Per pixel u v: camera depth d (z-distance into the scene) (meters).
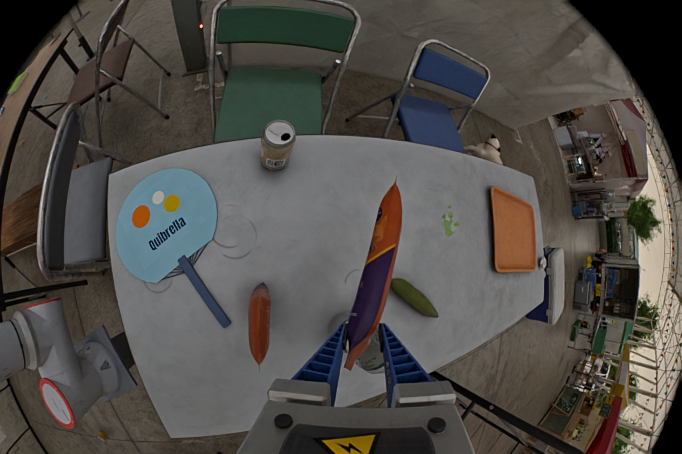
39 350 0.154
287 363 0.422
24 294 0.306
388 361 0.117
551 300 1.444
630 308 1.807
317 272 0.425
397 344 0.137
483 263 0.561
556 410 2.731
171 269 0.347
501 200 0.576
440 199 0.498
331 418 0.066
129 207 0.311
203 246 0.364
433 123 0.783
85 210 0.447
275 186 0.390
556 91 0.669
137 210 0.317
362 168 0.434
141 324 0.336
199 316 0.370
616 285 2.380
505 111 1.319
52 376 0.177
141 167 0.310
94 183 0.447
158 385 0.350
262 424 0.063
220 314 0.376
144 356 0.340
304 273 0.418
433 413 0.062
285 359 0.421
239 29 0.349
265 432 0.060
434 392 0.075
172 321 0.355
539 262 0.689
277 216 0.396
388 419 0.063
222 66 0.490
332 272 0.433
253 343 0.230
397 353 0.127
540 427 2.758
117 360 0.388
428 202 0.487
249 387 0.404
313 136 0.401
